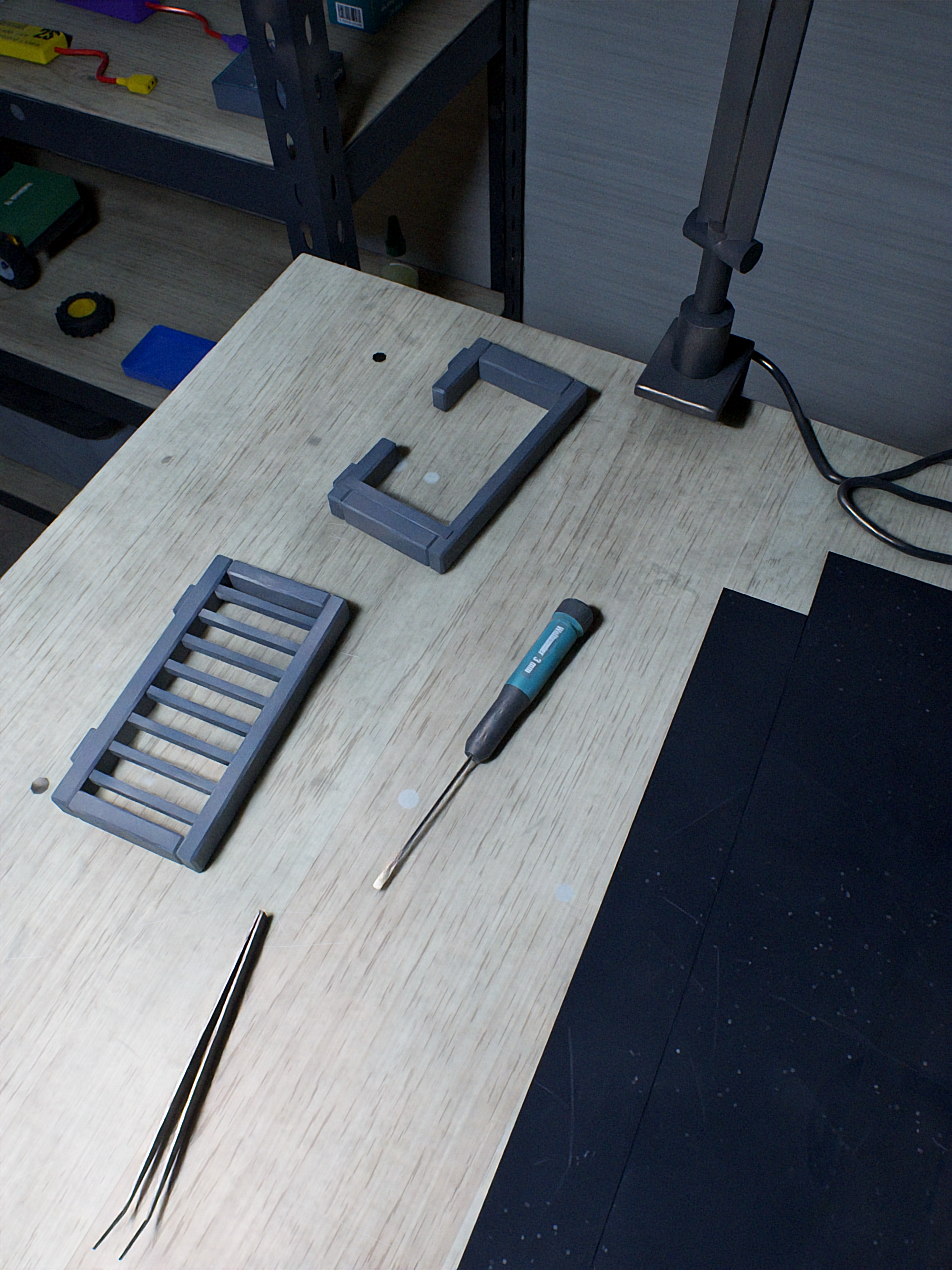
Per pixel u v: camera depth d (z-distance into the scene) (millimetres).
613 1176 328
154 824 386
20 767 416
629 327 1175
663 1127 336
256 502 489
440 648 442
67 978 369
